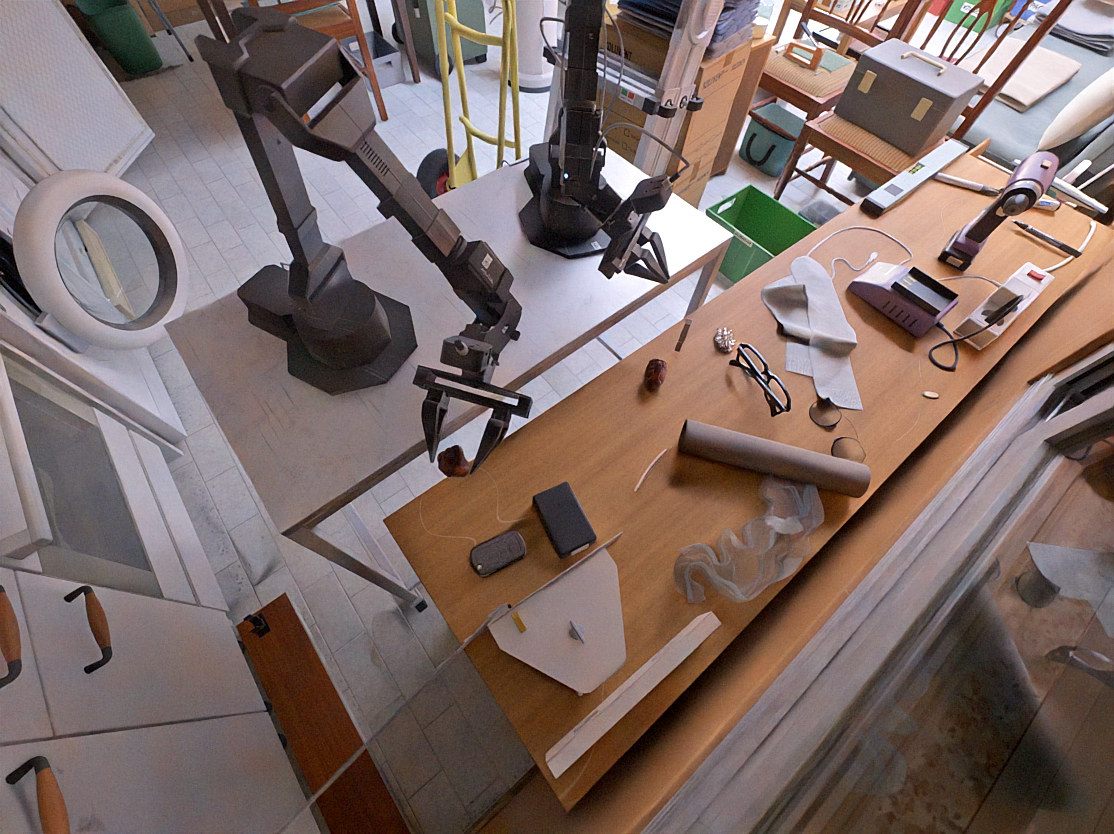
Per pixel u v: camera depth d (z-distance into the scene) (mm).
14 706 570
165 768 713
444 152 1929
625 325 1838
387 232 910
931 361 838
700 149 1638
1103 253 1186
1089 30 2218
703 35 1222
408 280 850
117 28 2430
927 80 1540
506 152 2368
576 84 632
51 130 1711
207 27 2914
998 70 2021
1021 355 905
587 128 656
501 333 584
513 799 1038
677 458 727
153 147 2297
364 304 712
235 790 815
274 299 748
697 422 708
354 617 1293
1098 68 2158
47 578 733
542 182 945
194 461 1501
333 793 1092
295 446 682
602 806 552
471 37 1498
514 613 565
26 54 1614
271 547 1378
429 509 674
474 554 630
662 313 1874
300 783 1112
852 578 523
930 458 770
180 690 846
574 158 662
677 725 597
